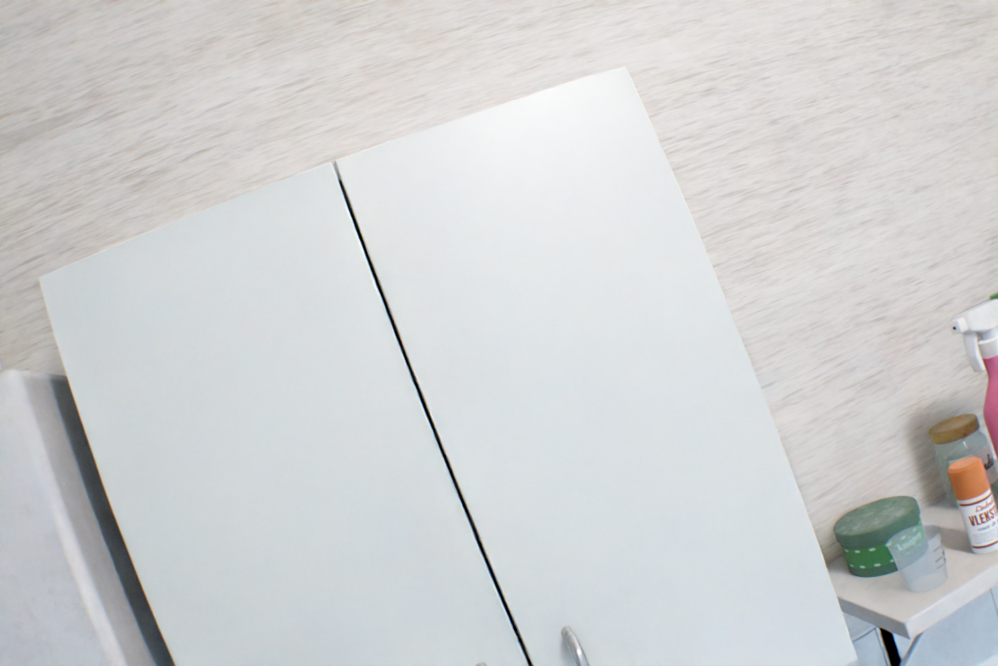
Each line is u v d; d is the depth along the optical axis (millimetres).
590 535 671
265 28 961
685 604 675
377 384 663
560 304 692
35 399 632
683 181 1009
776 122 1039
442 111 978
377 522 649
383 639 638
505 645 650
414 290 676
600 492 677
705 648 672
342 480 650
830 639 688
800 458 986
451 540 655
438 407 667
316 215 673
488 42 998
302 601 633
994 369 823
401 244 680
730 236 1009
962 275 1053
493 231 692
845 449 996
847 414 1002
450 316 678
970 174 1076
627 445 685
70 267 638
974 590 735
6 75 908
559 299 692
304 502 643
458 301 680
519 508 666
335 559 641
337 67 968
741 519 690
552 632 657
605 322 695
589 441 681
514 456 671
